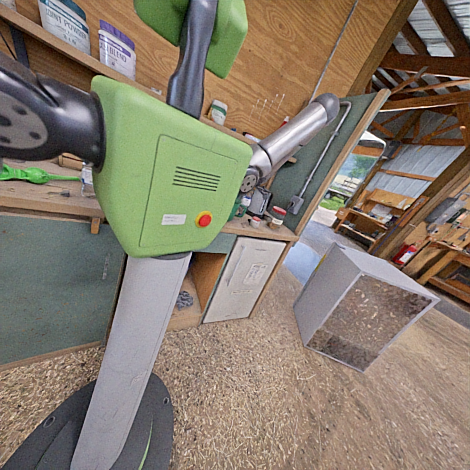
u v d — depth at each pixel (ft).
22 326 2.962
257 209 4.570
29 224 2.368
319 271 5.854
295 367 4.818
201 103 1.288
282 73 4.469
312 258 11.400
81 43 2.944
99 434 2.149
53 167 3.193
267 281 5.017
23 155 0.917
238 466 3.220
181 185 1.173
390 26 4.980
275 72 4.403
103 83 0.965
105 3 3.188
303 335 5.557
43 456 2.542
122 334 1.685
